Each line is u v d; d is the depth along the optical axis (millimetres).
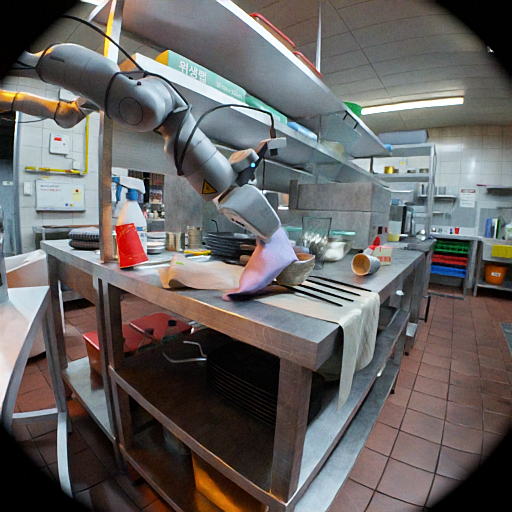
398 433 1181
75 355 1720
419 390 1508
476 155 3780
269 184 1366
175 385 730
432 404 1373
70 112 806
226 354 747
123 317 2442
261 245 511
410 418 1275
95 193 2947
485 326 2468
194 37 945
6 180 5011
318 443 547
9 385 403
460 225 4029
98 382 1173
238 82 1326
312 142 1283
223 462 491
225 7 776
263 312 427
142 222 766
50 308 967
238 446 534
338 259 928
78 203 2801
